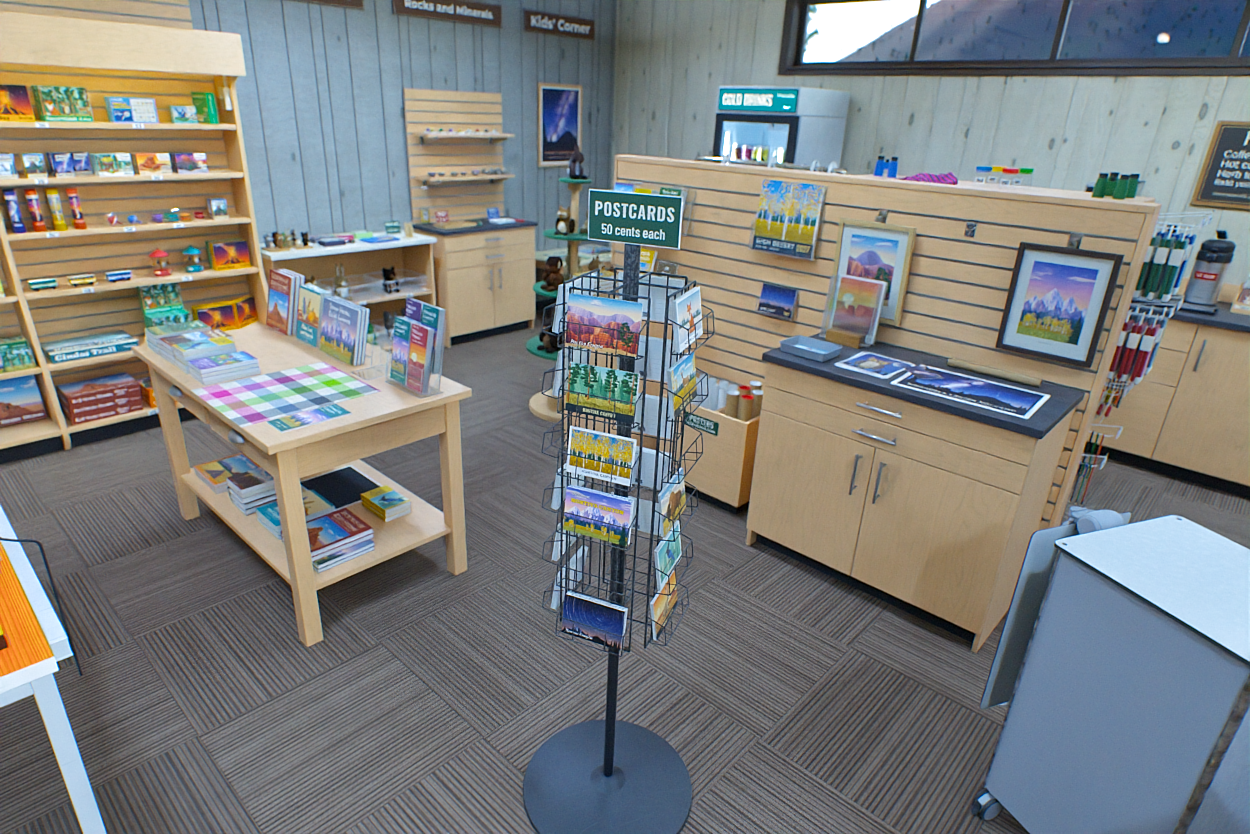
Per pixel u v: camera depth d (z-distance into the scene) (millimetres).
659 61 6331
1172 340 3872
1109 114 4293
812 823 1996
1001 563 2513
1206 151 4041
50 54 3335
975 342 2847
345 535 2689
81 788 1515
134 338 4065
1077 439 2687
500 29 5712
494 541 3225
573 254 4301
